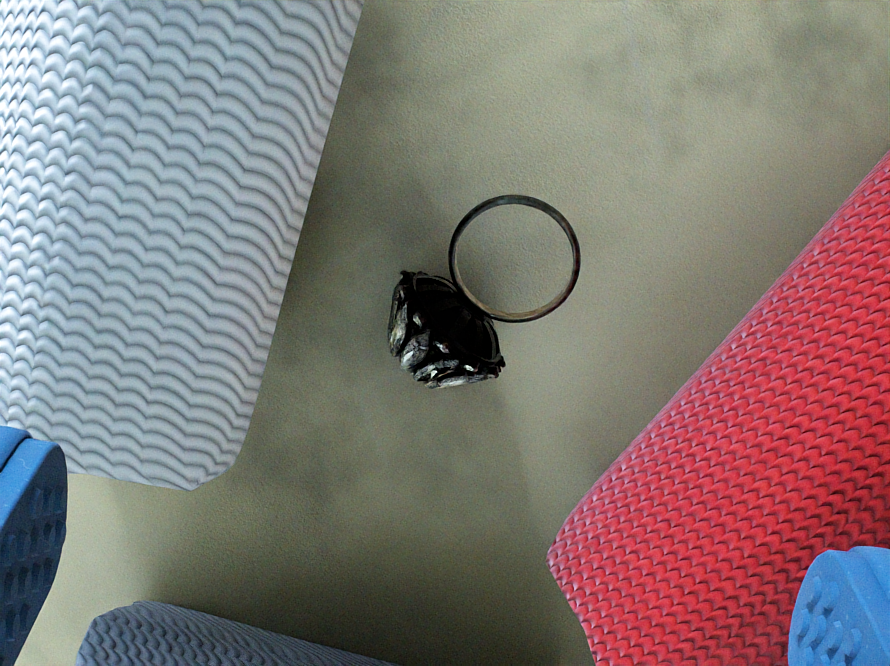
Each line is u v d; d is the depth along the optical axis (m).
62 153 0.130
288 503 0.206
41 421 0.144
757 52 0.169
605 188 0.179
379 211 0.185
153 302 0.141
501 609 0.208
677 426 0.159
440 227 0.185
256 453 0.203
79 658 0.181
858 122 0.170
